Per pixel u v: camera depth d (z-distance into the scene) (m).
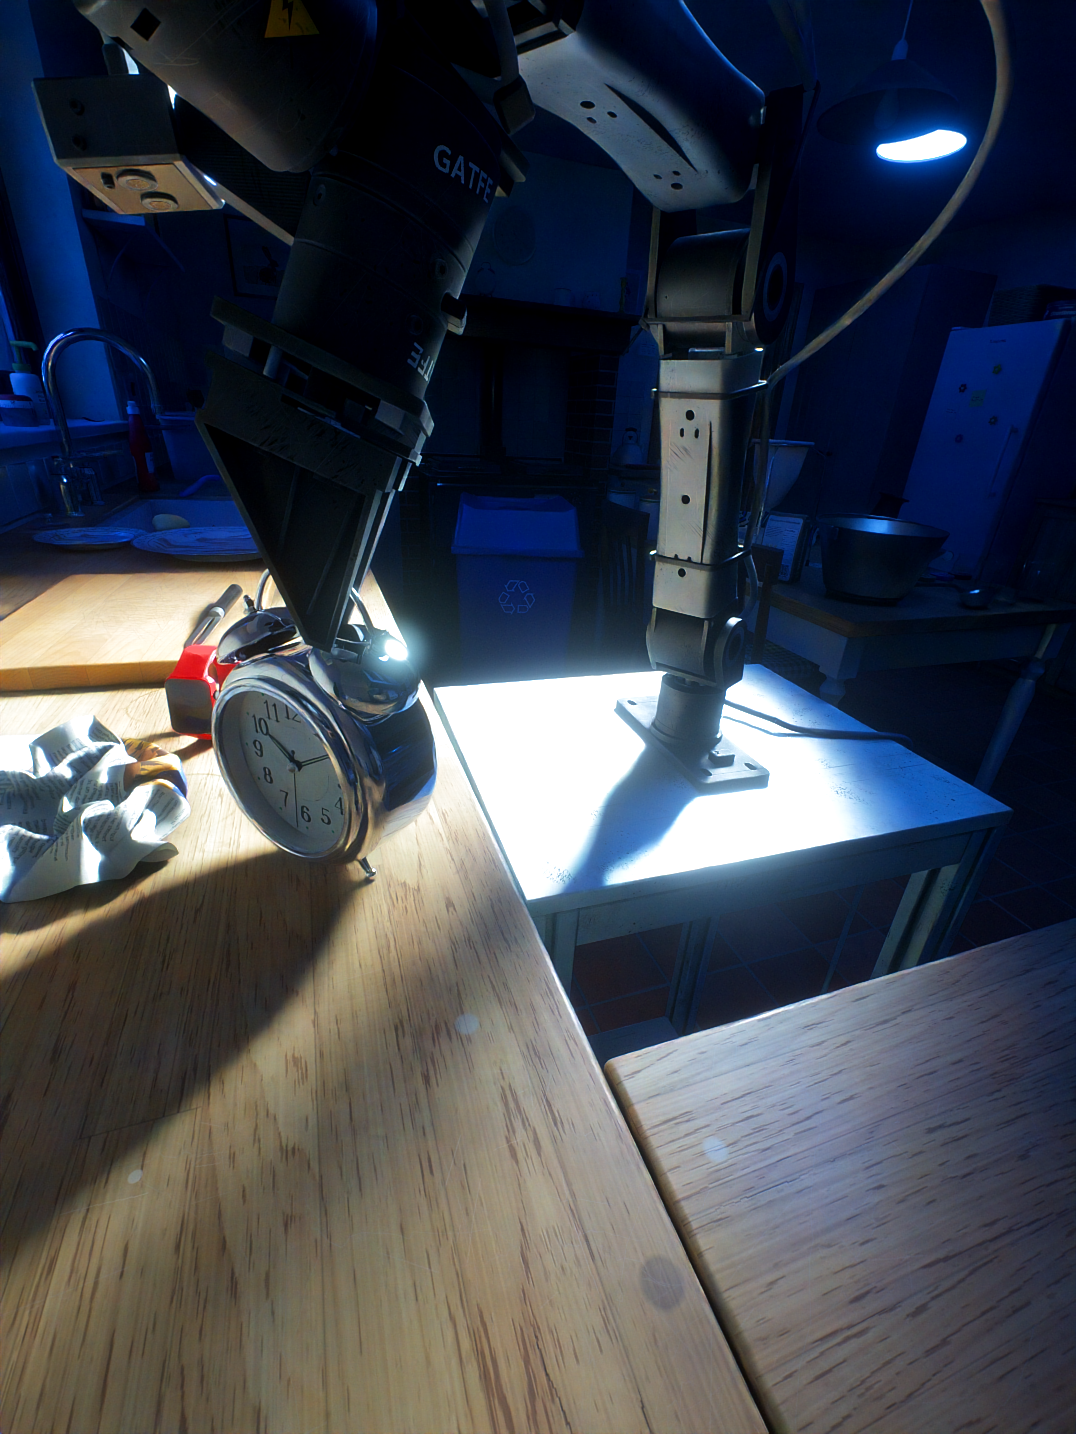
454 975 0.291
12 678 0.533
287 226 0.228
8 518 1.157
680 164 0.334
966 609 1.633
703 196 0.362
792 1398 0.169
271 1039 0.257
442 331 0.250
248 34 0.167
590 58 0.254
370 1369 0.170
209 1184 0.208
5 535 1.116
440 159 0.213
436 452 3.894
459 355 3.699
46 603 0.698
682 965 1.085
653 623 0.563
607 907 0.442
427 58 0.204
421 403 0.221
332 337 0.225
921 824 0.522
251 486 0.249
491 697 0.711
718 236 0.398
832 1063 0.261
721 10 1.944
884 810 0.538
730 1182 0.217
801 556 1.780
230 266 3.176
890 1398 0.170
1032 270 3.460
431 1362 0.172
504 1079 0.247
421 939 0.310
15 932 0.300
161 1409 0.161
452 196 0.221
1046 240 3.382
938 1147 0.232
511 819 0.496
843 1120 0.239
